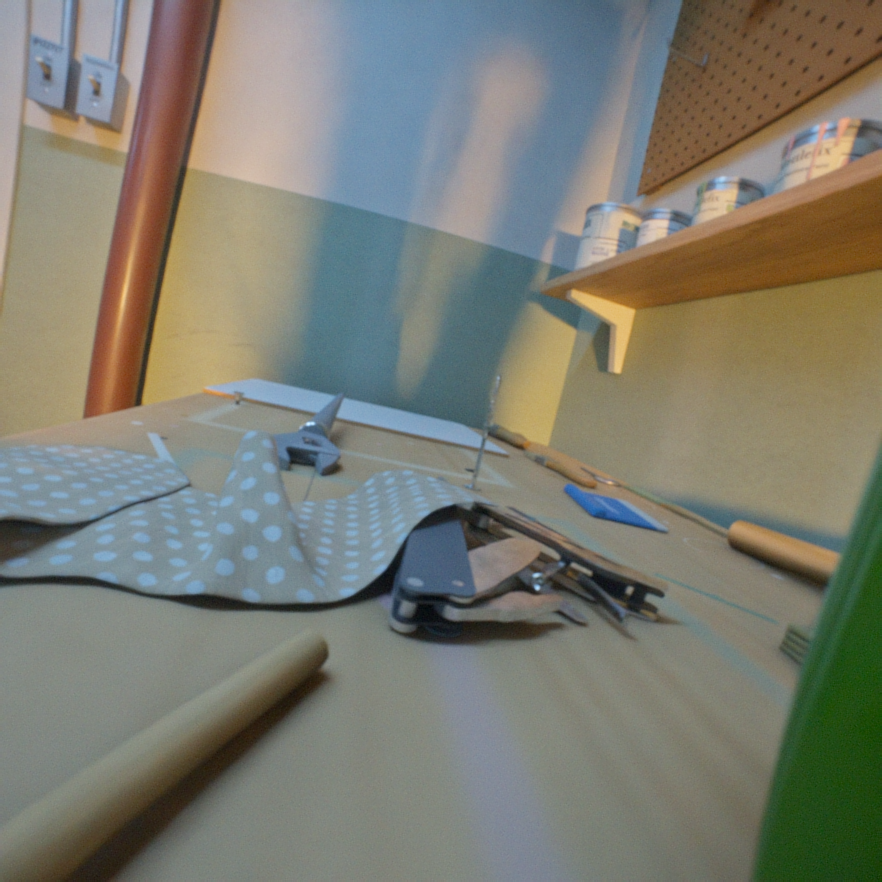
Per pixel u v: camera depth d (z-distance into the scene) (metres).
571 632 0.176
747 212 0.389
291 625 0.139
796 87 0.511
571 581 0.220
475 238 0.982
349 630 0.144
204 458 0.293
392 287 0.973
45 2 0.799
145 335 0.856
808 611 0.261
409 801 0.086
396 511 0.220
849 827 0.055
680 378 0.666
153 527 0.165
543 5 0.925
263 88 0.873
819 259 0.415
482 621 0.171
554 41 0.939
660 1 0.917
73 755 0.078
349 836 0.076
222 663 0.113
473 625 0.166
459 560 0.174
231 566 0.144
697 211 0.511
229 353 0.945
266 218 0.915
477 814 0.087
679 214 0.590
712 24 0.692
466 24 0.909
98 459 0.231
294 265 0.938
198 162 0.878
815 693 0.062
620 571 0.205
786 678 0.171
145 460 0.249
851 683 0.057
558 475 0.598
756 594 0.273
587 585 0.203
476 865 0.076
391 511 0.226
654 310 0.761
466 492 0.252
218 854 0.068
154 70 0.744
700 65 0.685
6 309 0.864
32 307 0.871
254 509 0.169
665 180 0.749
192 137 0.868
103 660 0.102
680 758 0.114
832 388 0.429
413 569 0.158
